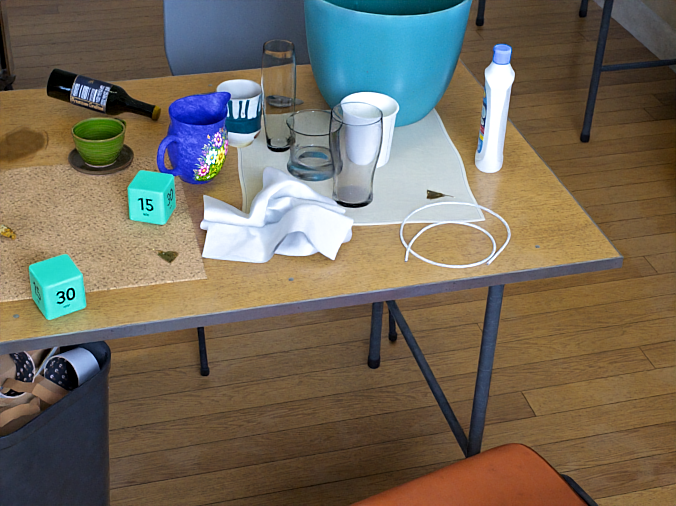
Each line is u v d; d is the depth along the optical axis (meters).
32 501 1.873
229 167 1.977
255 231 1.791
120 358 2.676
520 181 1.975
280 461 2.426
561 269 1.781
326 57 2.021
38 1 4.316
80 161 1.960
